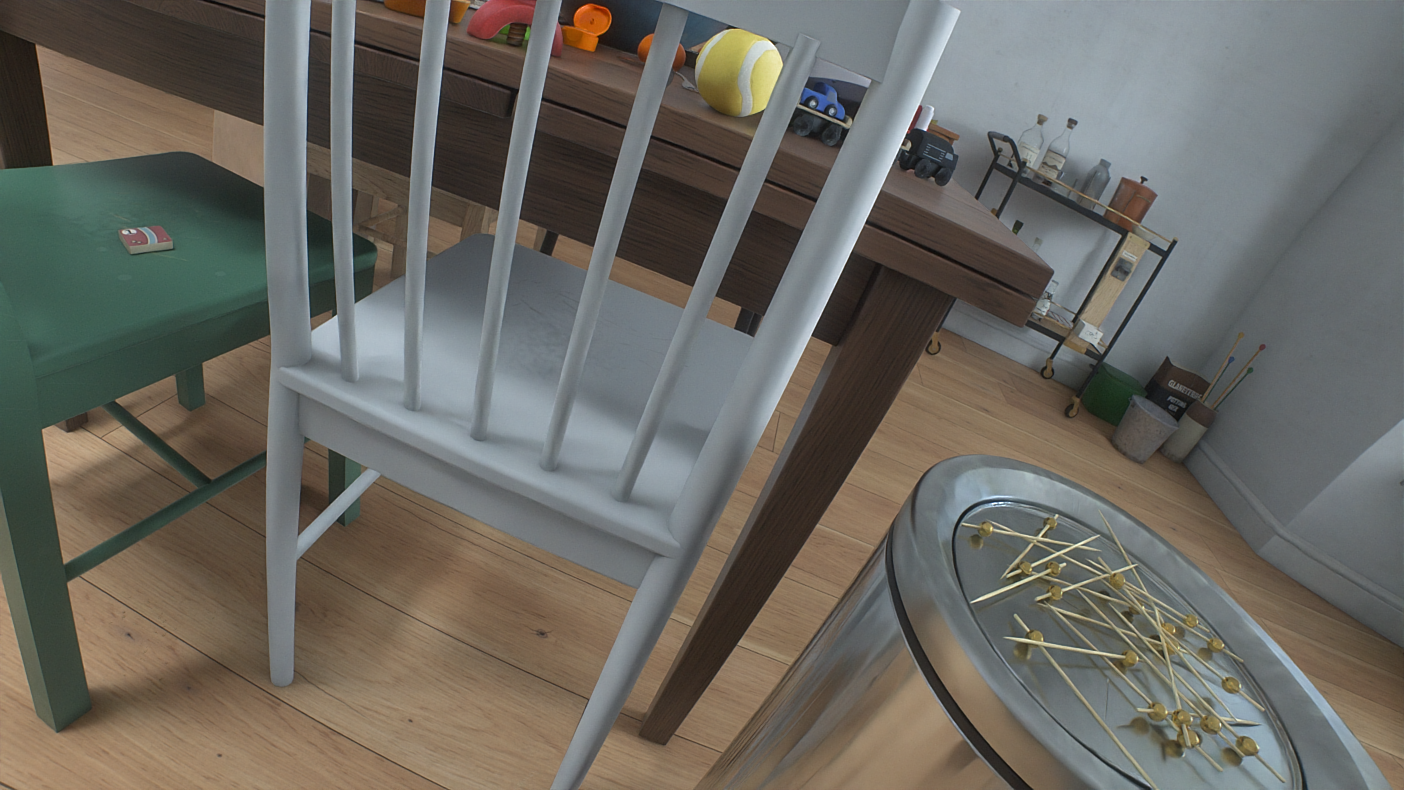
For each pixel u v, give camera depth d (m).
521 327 0.698
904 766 0.295
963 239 0.423
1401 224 1.918
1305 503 1.899
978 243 0.421
